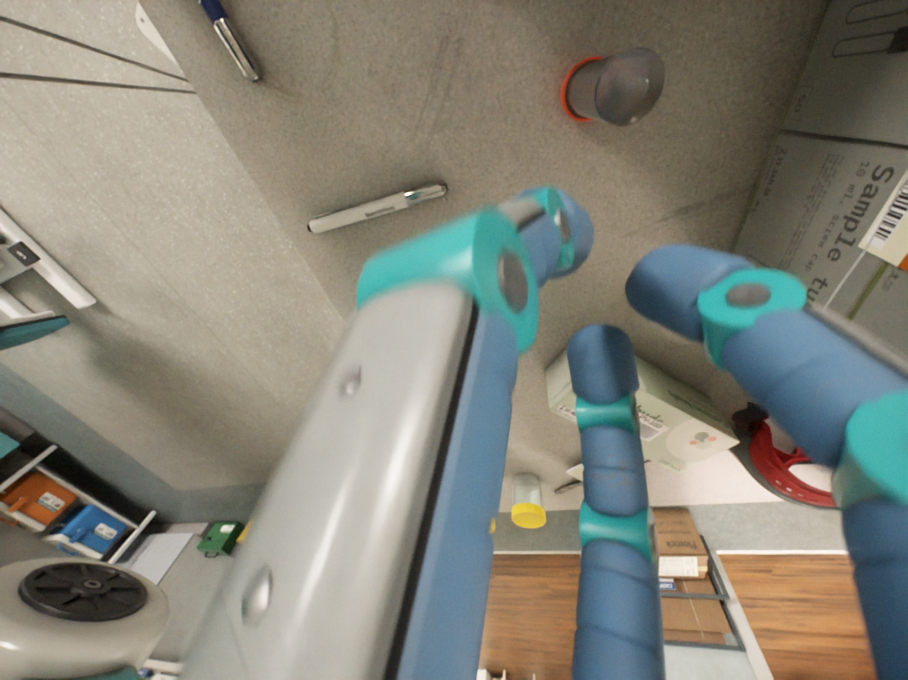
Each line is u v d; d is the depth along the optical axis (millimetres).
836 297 184
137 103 1033
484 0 210
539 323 340
